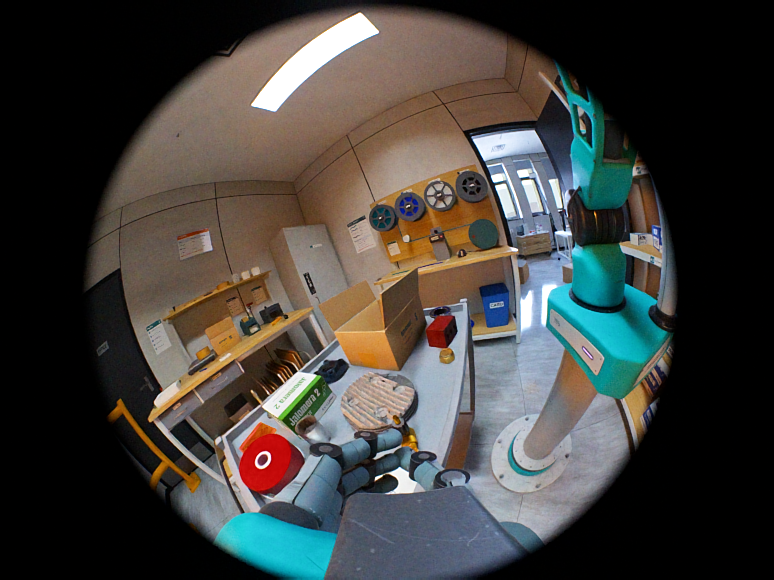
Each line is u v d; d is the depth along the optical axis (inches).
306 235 72.55
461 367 10.48
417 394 10.83
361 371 15.90
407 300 16.55
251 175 56.28
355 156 62.96
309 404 10.48
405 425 6.92
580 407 6.08
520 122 23.87
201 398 20.55
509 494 8.95
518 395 29.58
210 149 23.24
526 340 45.20
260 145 40.17
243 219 59.03
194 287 39.16
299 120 37.10
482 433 25.80
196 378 21.96
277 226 76.36
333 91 27.10
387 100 38.21
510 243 50.71
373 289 89.54
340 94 29.73
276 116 29.06
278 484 4.08
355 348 15.85
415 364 14.25
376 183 65.52
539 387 27.32
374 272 85.14
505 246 47.05
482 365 46.42
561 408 8.36
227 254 52.81
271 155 50.76
